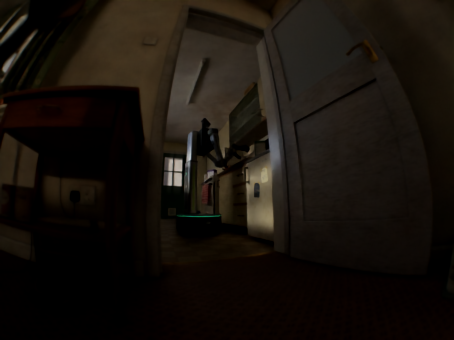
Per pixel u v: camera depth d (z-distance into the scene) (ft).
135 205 2.389
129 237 2.075
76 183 2.067
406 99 1.366
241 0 4.721
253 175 5.705
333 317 1.045
